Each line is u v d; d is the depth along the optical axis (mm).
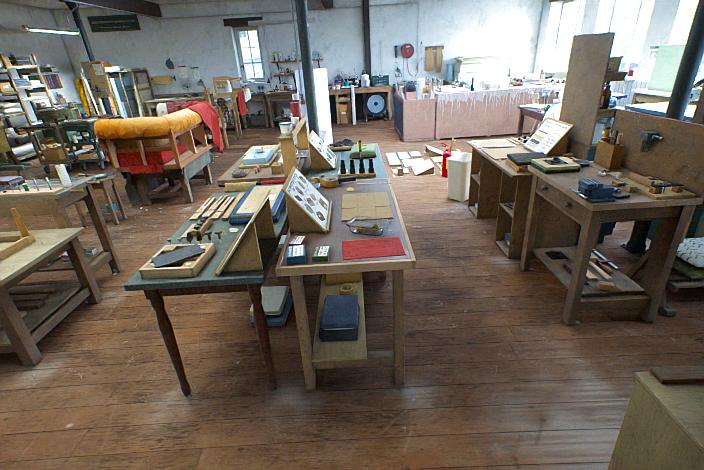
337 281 2731
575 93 3279
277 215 2389
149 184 5505
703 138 2080
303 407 2066
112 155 4698
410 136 7767
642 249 3308
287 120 10838
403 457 1784
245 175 3162
